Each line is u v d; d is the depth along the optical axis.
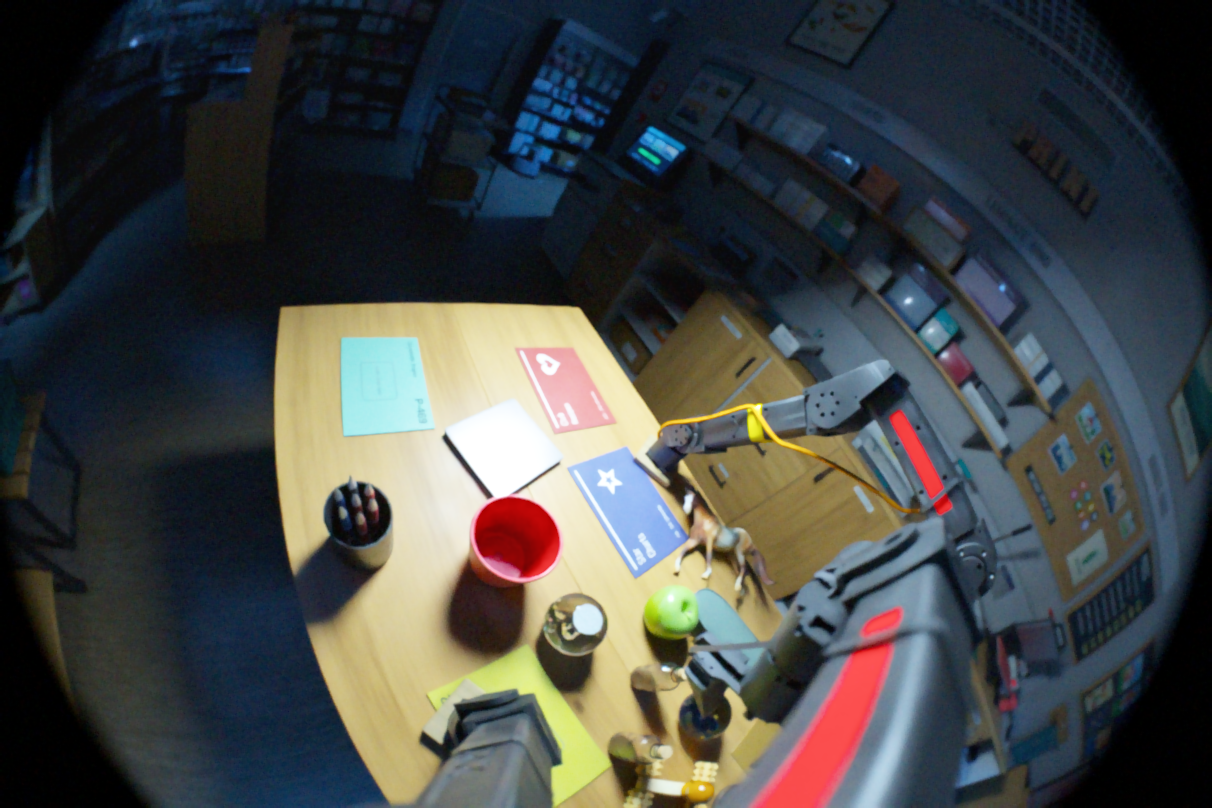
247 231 1.444
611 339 2.442
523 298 2.482
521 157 4.367
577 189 2.571
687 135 2.375
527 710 0.208
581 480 0.590
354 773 0.506
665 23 3.964
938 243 1.175
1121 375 0.501
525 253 2.944
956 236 1.102
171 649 0.374
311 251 1.746
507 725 0.178
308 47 1.155
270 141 1.180
